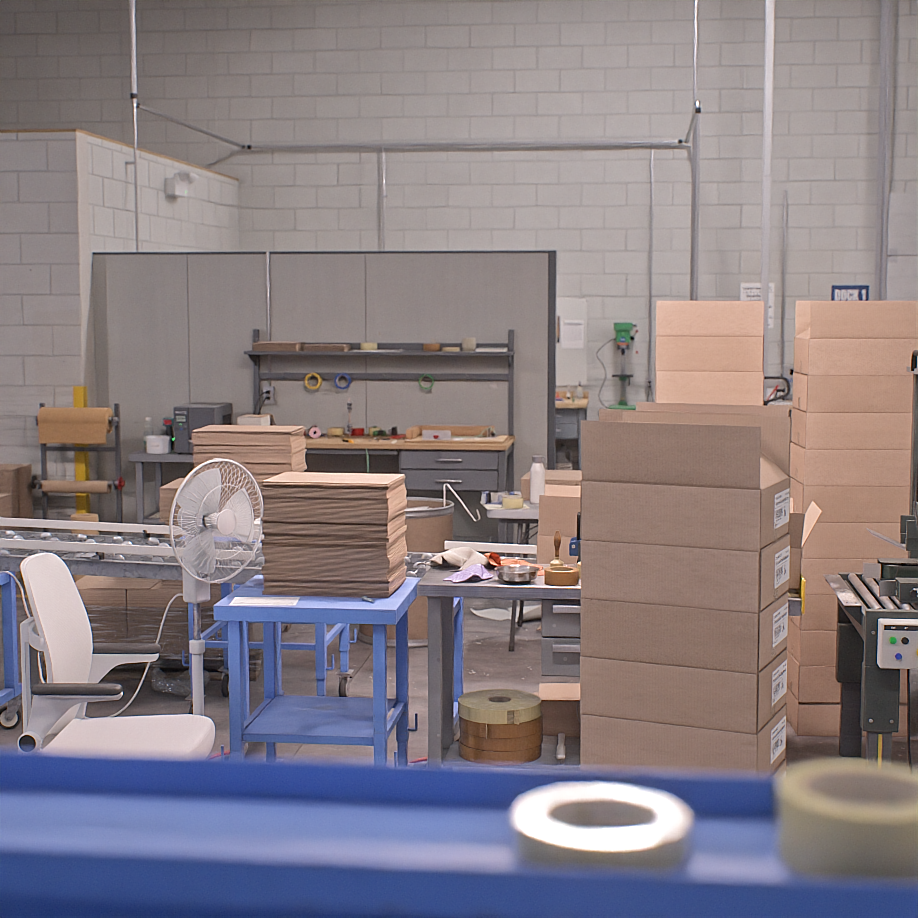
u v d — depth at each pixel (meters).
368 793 1.105
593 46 13.700
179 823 1.063
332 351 10.011
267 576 5.138
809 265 13.674
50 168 10.138
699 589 3.720
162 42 14.147
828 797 1.025
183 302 10.380
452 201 13.983
